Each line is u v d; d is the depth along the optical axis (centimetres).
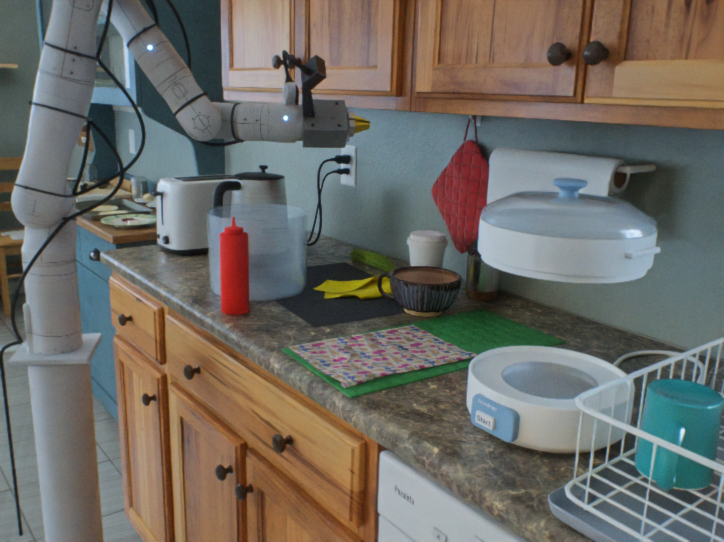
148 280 158.1
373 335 124.6
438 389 103.6
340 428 103.7
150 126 310.4
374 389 102.3
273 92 165.3
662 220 123.7
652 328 128.1
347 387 102.7
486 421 86.9
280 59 153.3
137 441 183.1
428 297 132.5
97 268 254.8
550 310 143.6
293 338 123.0
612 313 134.4
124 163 344.2
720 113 83.9
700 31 83.3
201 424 144.0
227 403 132.1
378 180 186.4
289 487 117.9
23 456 254.8
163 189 179.8
